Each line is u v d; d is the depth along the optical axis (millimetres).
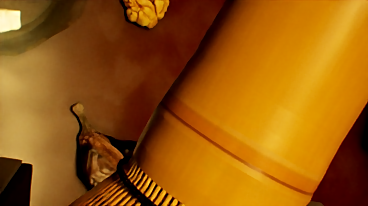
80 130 344
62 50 341
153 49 369
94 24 351
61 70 340
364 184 448
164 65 372
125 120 358
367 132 452
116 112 355
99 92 350
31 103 331
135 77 362
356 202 443
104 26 354
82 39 347
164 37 373
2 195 87
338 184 436
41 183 332
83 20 348
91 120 347
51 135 336
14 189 90
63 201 337
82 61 346
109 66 354
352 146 444
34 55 333
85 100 346
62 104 339
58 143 337
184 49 379
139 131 362
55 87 338
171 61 374
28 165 98
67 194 338
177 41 377
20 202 94
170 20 375
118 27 358
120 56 358
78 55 345
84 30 348
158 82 369
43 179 332
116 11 358
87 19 349
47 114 335
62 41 341
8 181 92
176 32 377
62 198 337
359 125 448
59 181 337
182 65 378
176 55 376
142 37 365
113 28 357
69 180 339
